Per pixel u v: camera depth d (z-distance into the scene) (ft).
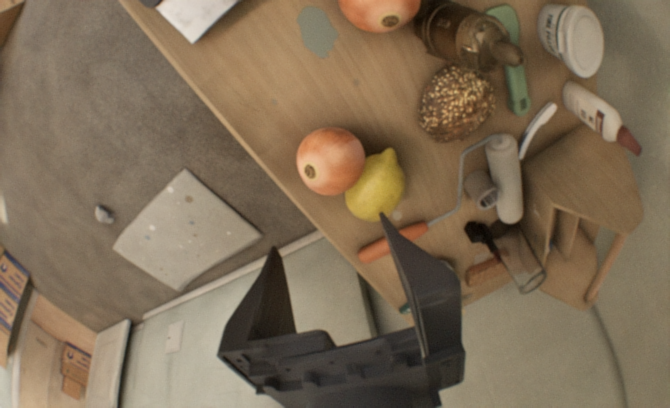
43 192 3.714
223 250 5.219
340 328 3.713
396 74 1.022
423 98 1.070
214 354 4.530
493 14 0.823
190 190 4.234
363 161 1.050
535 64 0.988
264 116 1.081
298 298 4.450
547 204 1.222
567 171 1.164
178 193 4.244
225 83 0.968
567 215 1.545
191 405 3.932
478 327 2.992
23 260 4.891
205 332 5.034
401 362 0.326
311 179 1.010
